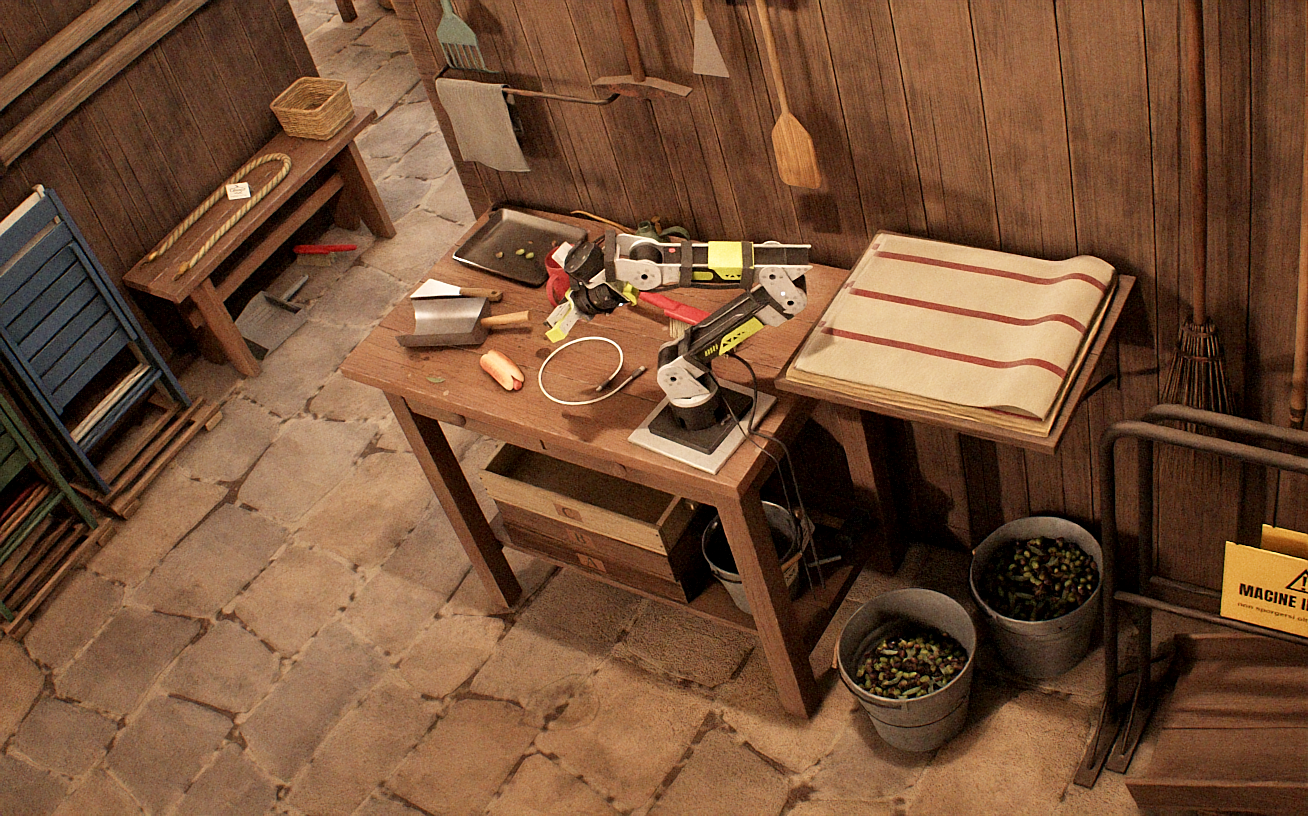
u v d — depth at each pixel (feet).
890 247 8.676
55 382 12.865
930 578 10.722
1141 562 8.291
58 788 10.740
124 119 13.601
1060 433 7.340
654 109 9.331
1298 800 7.865
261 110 15.177
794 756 9.756
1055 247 8.317
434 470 10.368
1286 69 6.701
